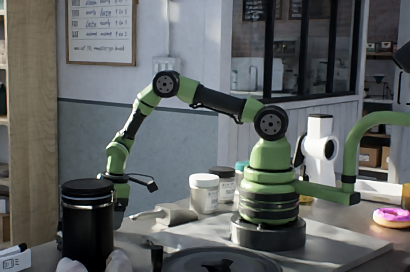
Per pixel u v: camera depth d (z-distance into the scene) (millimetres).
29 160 3230
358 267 1164
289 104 3290
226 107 1236
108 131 3137
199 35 2701
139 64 2950
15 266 1088
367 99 6044
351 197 1123
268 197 1192
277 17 7221
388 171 5468
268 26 3100
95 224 1082
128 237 1320
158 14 2840
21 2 3085
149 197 3000
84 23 3151
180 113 2817
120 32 2994
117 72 3051
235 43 7660
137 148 3017
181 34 2765
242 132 2888
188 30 2737
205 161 2753
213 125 2703
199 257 891
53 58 3302
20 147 3170
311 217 1529
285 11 7169
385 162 6096
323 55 6921
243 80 7629
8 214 3342
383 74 6497
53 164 3379
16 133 3139
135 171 3043
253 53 7507
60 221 1137
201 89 1245
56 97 3348
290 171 1224
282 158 1211
